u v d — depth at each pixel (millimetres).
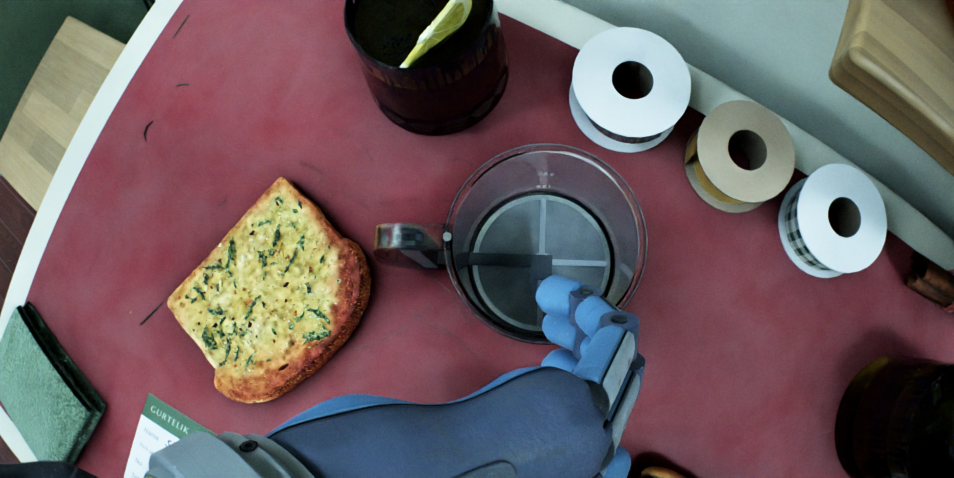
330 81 402
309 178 393
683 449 357
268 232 377
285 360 365
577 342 224
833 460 349
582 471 157
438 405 146
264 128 400
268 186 395
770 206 374
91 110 414
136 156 405
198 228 394
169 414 377
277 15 412
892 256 364
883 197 370
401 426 133
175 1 422
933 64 128
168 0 422
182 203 397
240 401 369
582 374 167
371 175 391
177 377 381
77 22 749
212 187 397
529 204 373
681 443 358
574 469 154
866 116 351
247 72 407
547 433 146
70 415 360
